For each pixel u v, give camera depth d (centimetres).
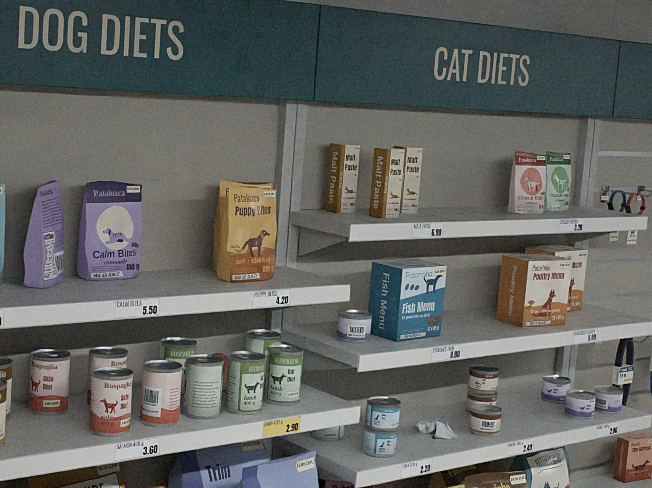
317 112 268.1
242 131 256.4
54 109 228.7
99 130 235.3
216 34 239.3
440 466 266.1
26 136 226.0
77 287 224.1
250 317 265.4
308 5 252.2
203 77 239.0
